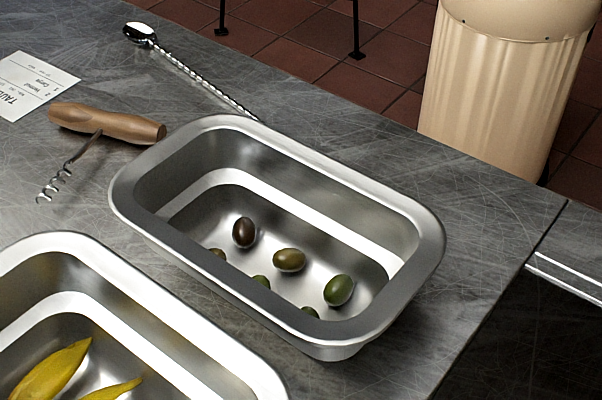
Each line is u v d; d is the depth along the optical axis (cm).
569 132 187.0
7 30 61.0
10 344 33.5
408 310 38.1
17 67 56.5
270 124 50.6
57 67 56.5
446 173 46.4
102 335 34.6
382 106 196.7
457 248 41.4
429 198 44.7
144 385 33.8
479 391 34.7
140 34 59.7
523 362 35.9
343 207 37.6
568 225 42.7
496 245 41.6
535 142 154.2
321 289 39.2
